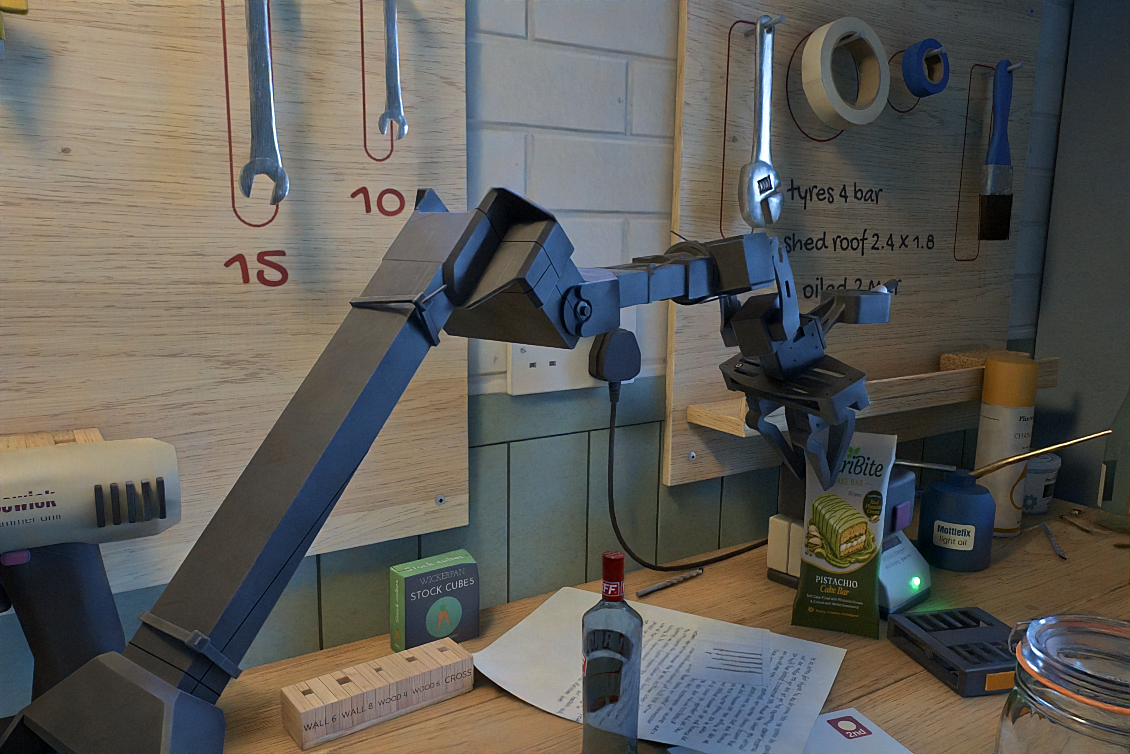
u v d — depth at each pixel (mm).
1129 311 1194
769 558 913
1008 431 1038
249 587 340
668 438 932
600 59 823
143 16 603
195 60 625
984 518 939
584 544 902
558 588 893
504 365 819
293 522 353
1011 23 1137
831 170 997
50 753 349
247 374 679
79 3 582
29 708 343
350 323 407
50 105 582
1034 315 1301
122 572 652
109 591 527
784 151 953
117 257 617
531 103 791
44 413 608
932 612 790
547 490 866
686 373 926
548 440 857
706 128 889
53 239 595
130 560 654
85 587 509
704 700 682
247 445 687
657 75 862
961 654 742
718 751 606
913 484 863
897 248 1083
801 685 704
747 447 994
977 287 1188
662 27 856
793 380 723
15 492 477
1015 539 1053
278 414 697
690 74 867
